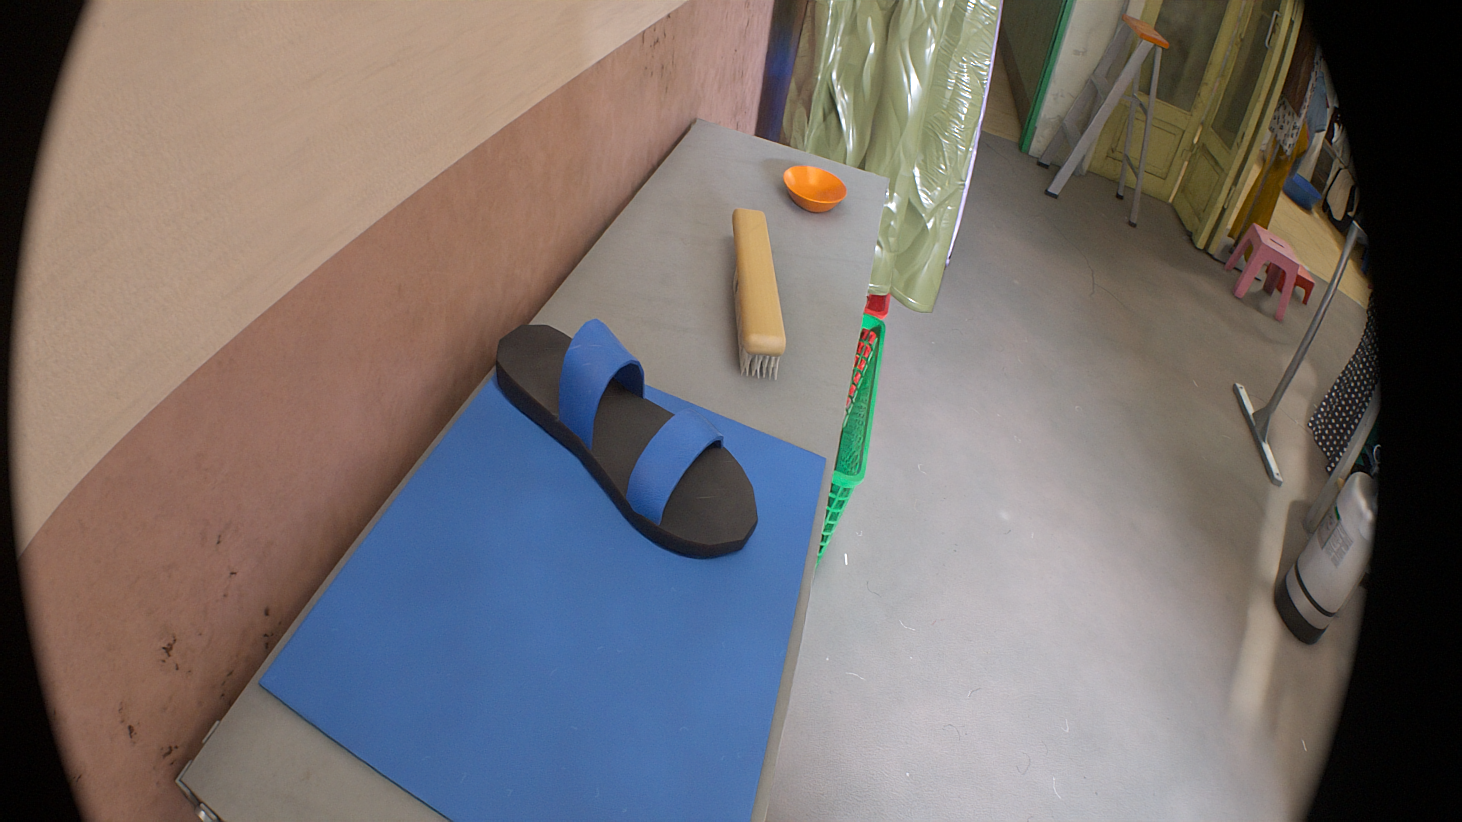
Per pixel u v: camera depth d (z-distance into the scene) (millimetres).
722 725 361
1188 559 1626
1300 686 1369
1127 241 2984
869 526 1580
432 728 338
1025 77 4064
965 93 1169
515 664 369
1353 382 1835
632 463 463
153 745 289
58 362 210
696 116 998
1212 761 1234
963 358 2112
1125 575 1566
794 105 1295
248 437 322
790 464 504
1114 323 2419
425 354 465
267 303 315
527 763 334
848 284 703
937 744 1228
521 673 366
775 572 434
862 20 1164
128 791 273
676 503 444
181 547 291
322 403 373
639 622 397
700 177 837
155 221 243
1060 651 1397
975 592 1483
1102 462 1851
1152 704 1322
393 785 319
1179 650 1425
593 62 615
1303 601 1440
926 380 2005
